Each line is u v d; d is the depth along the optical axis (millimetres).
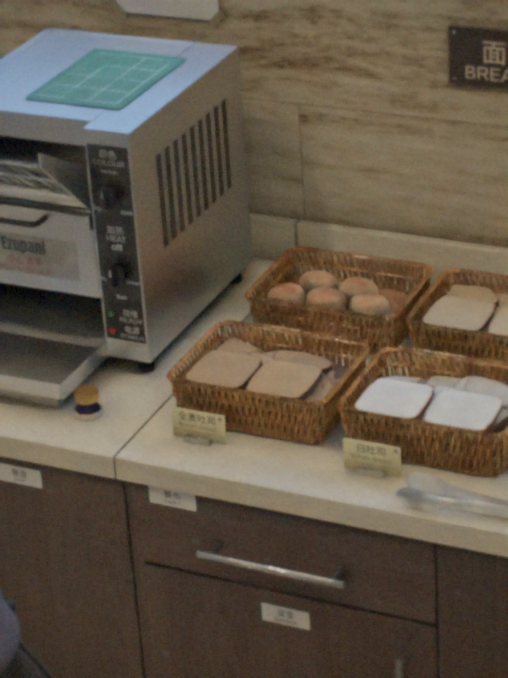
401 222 3483
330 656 3057
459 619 2918
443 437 2908
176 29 3500
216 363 3123
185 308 3319
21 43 3654
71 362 3227
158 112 3124
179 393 3083
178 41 3398
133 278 3164
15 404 3197
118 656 3254
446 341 3180
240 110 3403
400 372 3212
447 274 3342
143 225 3134
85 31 3473
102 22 3558
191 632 3159
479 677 2951
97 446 3065
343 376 3042
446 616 2925
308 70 3425
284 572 2962
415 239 3463
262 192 3577
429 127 3375
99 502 3117
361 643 3019
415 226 3474
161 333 3249
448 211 3433
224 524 3028
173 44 3386
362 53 3366
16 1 3617
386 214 3488
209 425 3037
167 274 3238
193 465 2999
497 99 3298
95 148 3081
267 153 3536
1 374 3171
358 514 2883
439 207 3437
